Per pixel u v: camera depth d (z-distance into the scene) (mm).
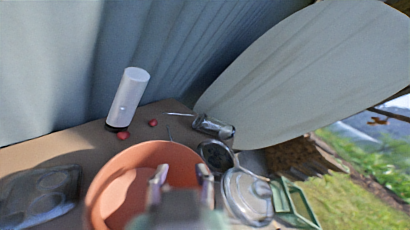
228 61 844
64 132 207
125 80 162
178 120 402
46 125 199
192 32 288
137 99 194
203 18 270
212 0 247
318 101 422
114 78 220
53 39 125
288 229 1127
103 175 121
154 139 290
